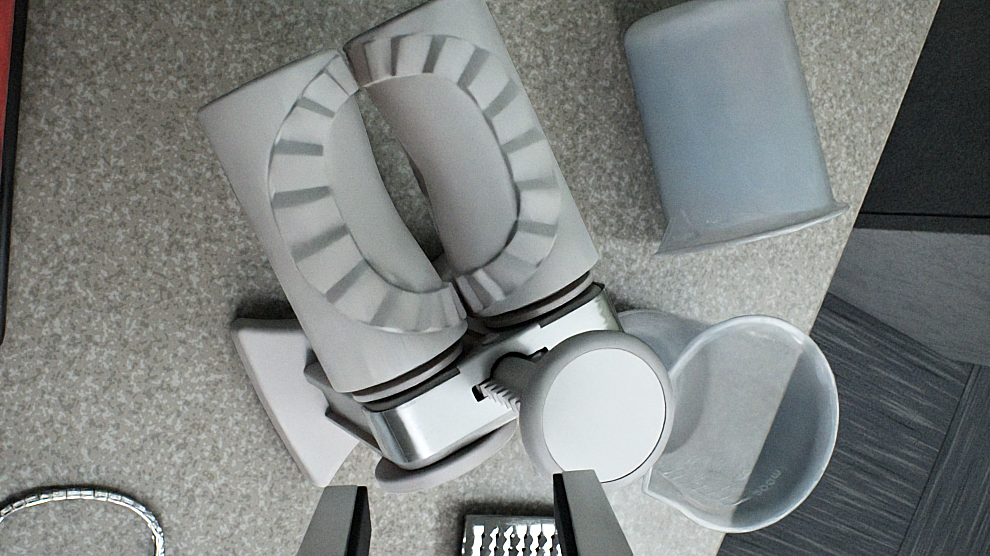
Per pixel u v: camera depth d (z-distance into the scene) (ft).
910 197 3.504
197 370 1.294
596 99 1.440
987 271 3.492
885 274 4.160
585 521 0.686
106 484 1.269
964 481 5.611
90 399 1.254
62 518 1.254
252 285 1.308
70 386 1.245
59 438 1.246
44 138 1.211
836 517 5.334
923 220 3.413
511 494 1.449
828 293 5.193
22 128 1.202
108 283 1.250
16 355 1.221
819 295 1.590
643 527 1.523
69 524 1.258
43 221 1.219
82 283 1.240
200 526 1.311
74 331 1.242
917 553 5.543
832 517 5.325
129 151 1.245
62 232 1.227
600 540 0.661
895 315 4.824
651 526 1.527
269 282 1.315
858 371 5.297
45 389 1.236
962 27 3.600
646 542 1.527
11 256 1.210
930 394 5.472
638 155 1.468
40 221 1.218
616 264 1.471
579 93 1.431
